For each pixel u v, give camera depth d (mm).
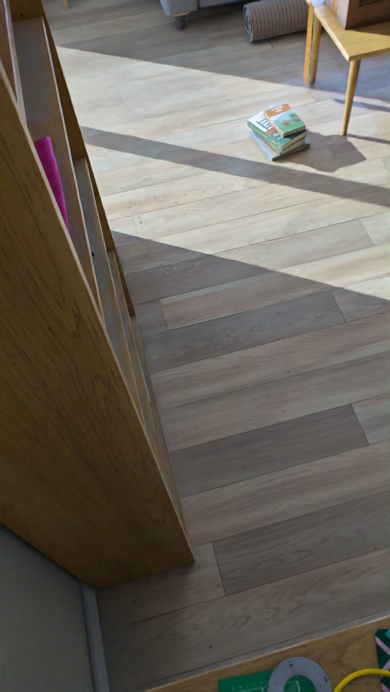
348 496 1745
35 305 564
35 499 968
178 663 1536
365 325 2065
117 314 1183
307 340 2046
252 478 1792
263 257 2259
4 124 400
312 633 1555
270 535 1697
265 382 1967
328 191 2428
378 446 1823
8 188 444
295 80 2844
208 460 1831
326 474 1784
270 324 2091
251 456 1830
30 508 995
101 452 882
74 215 851
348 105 2470
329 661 826
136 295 2196
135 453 918
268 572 1643
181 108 2779
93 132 2722
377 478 1769
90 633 1478
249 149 2597
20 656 996
